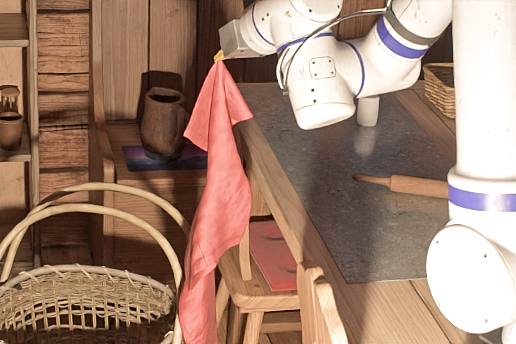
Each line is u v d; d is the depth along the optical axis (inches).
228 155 89.95
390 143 106.28
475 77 61.67
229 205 91.79
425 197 96.17
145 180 124.53
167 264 130.62
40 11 136.03
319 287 71.95
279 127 108.19
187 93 139.76
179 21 136.87
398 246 87.95
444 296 65.53
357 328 77.07
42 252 146.05
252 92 116.18
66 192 106.02
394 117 112.28
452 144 107.12
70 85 139.23
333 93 75.60
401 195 96.25
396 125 110.41
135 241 128.58
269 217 118.93
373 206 94.03
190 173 126.47
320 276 73.43
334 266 84.65
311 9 74.71
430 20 74.05
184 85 139.38
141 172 125.96
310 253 86.25
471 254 63.04
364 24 141.91
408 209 93.90
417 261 85.95
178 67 138.54
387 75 78.52
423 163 102.56
